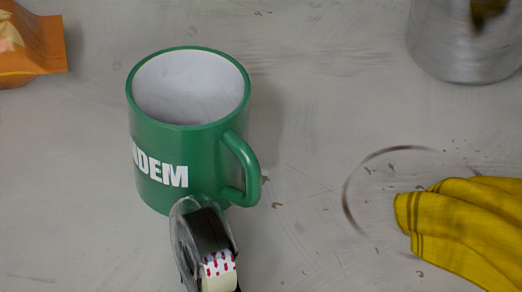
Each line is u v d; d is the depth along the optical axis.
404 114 0.875
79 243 0.779
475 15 0.844
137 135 0.754
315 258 0.775
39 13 0.950
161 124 0.729
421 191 0.777
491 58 0.872
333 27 0.946
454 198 0.765
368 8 0.965
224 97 0.801
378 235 0.790
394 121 0.870
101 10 0.955
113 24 0.942
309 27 0.946
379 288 0.758
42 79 0.894
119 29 0.938
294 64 0.913
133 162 0.793
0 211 0.798
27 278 0.758
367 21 0.953
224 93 0.798
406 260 0.775
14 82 0.858
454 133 0.862
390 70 0.911
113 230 0.788
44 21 0.893
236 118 0.741
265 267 0.768
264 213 0.802
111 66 0.906
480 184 0.773
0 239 0.780
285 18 0.953
